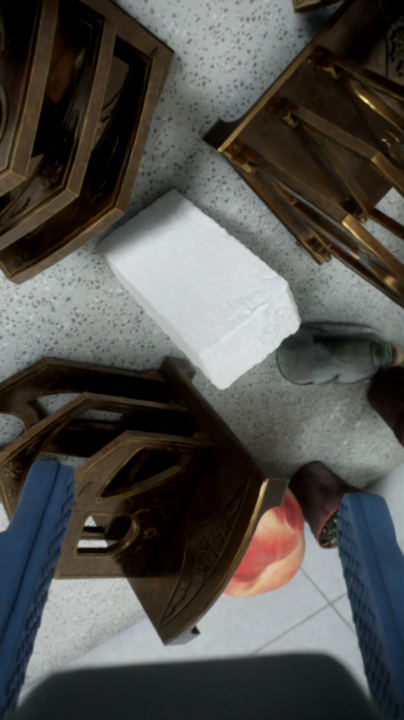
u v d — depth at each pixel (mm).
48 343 436
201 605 431
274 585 563
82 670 58
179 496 451
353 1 393
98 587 589
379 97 437
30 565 181
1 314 409
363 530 206
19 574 177
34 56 222
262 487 410
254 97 415
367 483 717
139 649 635
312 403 600
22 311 415
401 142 420
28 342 428
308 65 400
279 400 576
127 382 469
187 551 446
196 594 435
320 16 409
